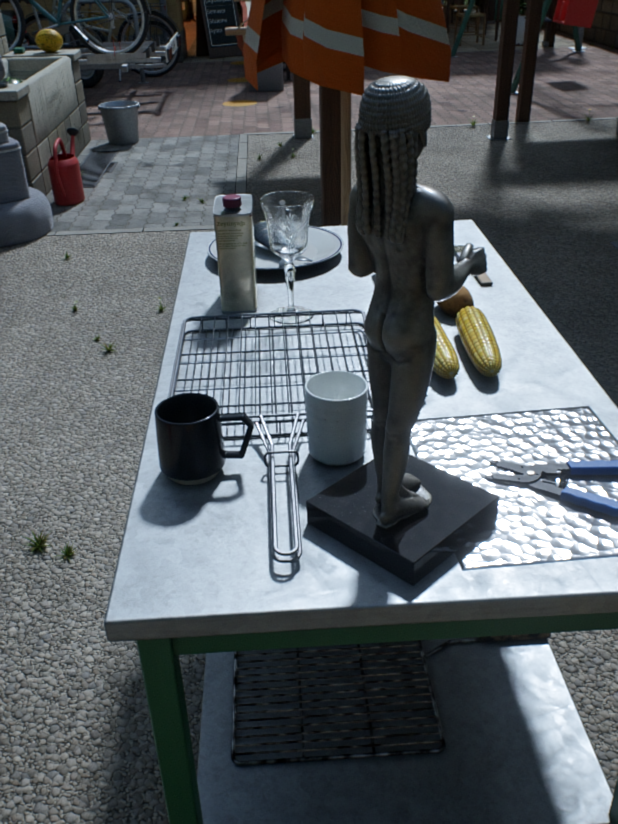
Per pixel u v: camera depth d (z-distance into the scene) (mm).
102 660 1706
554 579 812
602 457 996
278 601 796
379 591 804
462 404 1117
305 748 1161
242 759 1148
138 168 5395
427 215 671
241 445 979
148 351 2985
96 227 4303
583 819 1059
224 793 1104
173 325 1375
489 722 1190
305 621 791
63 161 4561
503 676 1262
